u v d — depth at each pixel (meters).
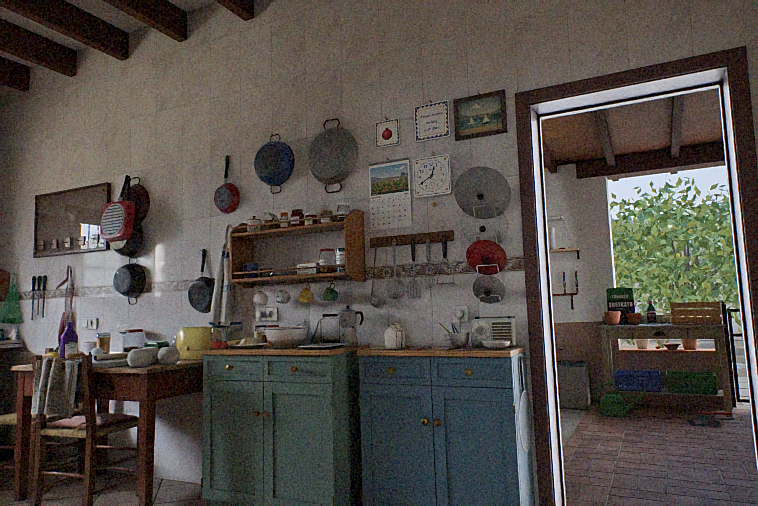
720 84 2.535
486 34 2.868
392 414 2.639
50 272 4.307
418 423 2.577
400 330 2.707
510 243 2.726
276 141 3.375
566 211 6.171
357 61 3.208
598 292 5.958
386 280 3.013
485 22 2.876
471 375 2.483
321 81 3.310
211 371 3.003
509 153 2.764
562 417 5.149
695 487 3.146
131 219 3.748
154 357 3.103
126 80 4.090
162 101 3.905
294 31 3.430
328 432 2.641
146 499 2.852
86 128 4.251
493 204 2.722
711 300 8.484
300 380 2.735
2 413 4.427
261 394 2.833
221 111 3.650
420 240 2.923
